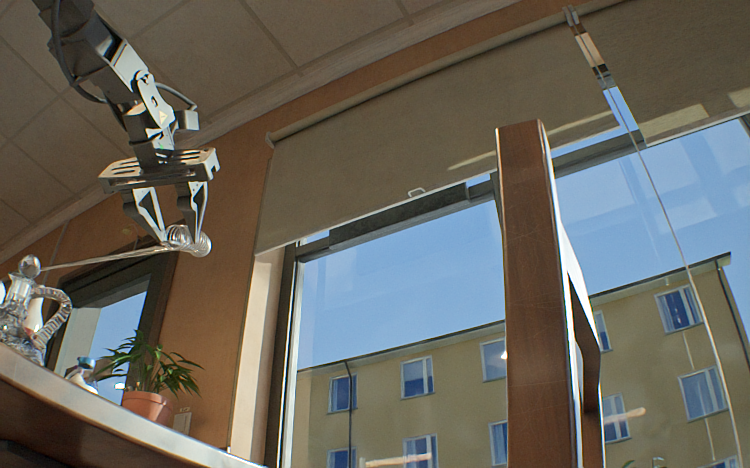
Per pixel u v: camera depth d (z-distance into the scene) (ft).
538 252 0.908
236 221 7.471
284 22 7.678
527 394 0.776
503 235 0.962
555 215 0.943
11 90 8.268
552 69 5.878
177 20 7.537
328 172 6.820
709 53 4.847
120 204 9.871
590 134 5.063
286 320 6.680
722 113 4.384
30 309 4.125
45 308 9.318
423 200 6.286
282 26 7.733
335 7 7.496
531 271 0.893
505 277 0.912
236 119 9.049
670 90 4.873
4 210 10.941
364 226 6.531
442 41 7.479
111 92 1.779
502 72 6.283
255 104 8.865
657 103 4.875
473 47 6.617
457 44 7.259
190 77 8.414
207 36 7.807
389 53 7.900
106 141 9.453
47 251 10.761
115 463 1.630
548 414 0.744
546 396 0.761
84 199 10.667
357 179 6.459
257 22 7.649
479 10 7.370
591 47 6.247
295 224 6.568
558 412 0.740
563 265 0.896
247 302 6.429
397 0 7.404
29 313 4.080
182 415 5.839
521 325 0.845
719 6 5.115
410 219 6.257
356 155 6.738
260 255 6.877
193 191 2.018
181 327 6.793
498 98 6.047
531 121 1.089
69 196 10.648
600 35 5.821
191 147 9.442
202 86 8.575
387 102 7.079
